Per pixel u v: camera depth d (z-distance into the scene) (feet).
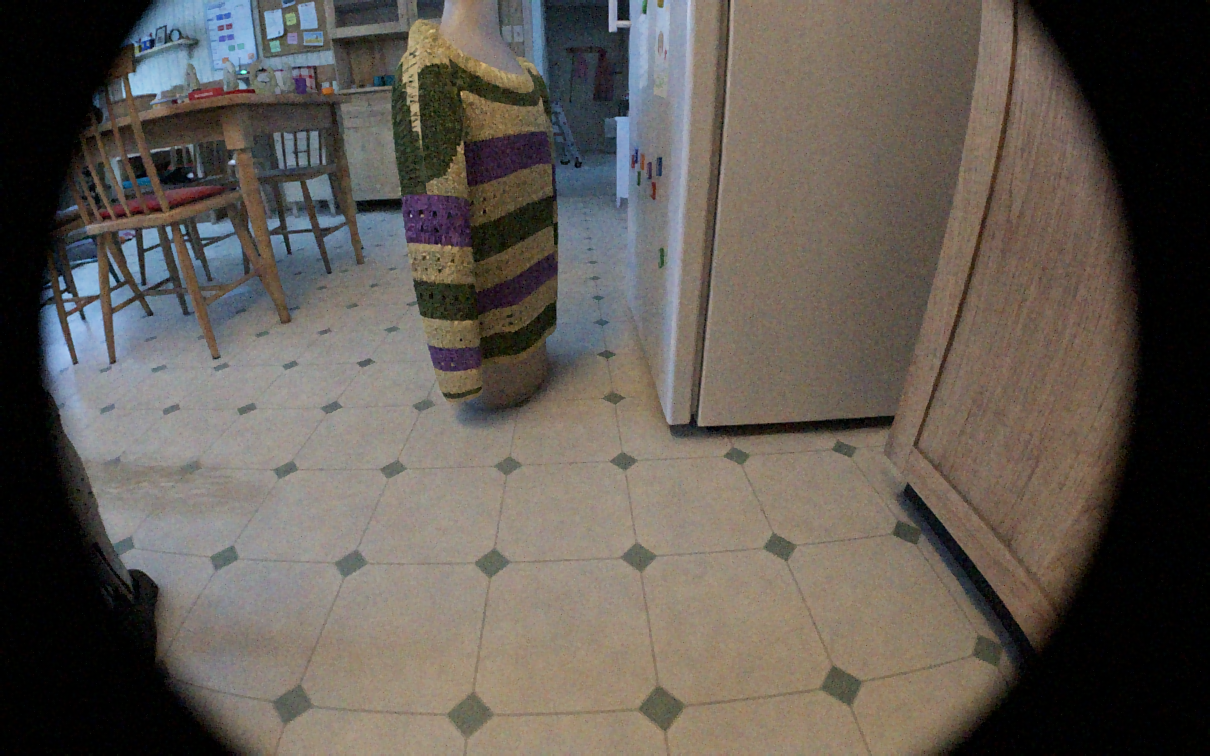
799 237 2.677
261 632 1.983
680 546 2.473
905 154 2.489
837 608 2.091
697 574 2.312
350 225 7.068
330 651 1.931
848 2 2.157
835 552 2.385
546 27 24.953
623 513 2.692
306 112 5.668
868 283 2.815
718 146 2.487
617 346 4.600
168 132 4.315
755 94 2.344
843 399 3.173
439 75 2.458
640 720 1.701
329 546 2.470
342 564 2.367
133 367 4.344
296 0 10.259
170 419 3.531
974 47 2.238
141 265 6.756
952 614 1.988
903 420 2.395
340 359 4.456
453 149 2.594
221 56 10.634
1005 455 1.751
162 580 2.170
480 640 2.013
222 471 2.993
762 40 2.234
